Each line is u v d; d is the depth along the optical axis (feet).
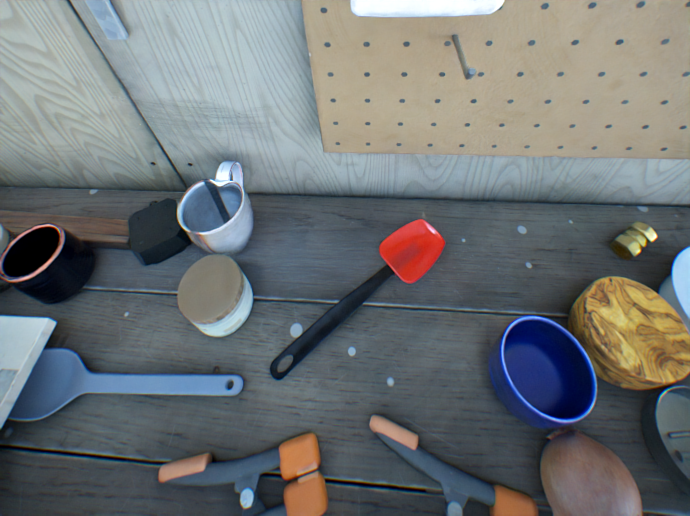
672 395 1.297
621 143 1.407
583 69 1.179
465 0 0.777
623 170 1.654
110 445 1.304
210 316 1.373
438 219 1.824
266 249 1.773
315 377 1.404
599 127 1.356
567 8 1.037
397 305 1.567
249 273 1.697
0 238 1.607
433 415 1.305
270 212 1.910
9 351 1.349
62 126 1.728
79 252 1.627
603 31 1.079
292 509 1.110
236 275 1.473
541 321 1.279
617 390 1.321
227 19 1.247
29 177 2.080
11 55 1.435
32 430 1.347
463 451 1.236
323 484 1.153
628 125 1.338
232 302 1.404
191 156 1.823
